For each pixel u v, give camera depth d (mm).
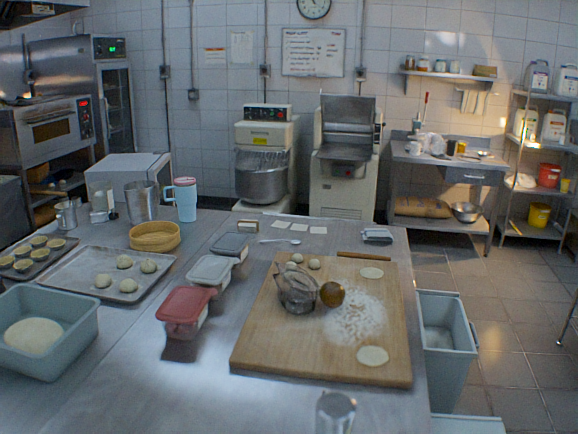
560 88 2965
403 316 1123
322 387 905
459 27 3213
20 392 820
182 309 1047
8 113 2469
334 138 3579
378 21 3333
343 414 711
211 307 1195
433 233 3707
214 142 4043
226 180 4172
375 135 3235
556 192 3157
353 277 1325
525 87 3092
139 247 1491
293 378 931
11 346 909
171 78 3876
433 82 3433
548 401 1771
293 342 1016
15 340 915
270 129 3187
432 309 1573
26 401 798
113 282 1296
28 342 913
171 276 1356
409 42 3348
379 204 3952
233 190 4199
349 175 3205
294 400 866
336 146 3396
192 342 1042
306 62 3577
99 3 3709
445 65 3358
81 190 3785
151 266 1358
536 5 2995
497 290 2773
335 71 3559
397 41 3365
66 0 2538
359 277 1325
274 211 3275
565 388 1840
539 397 1803
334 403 737
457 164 3001
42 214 3126
